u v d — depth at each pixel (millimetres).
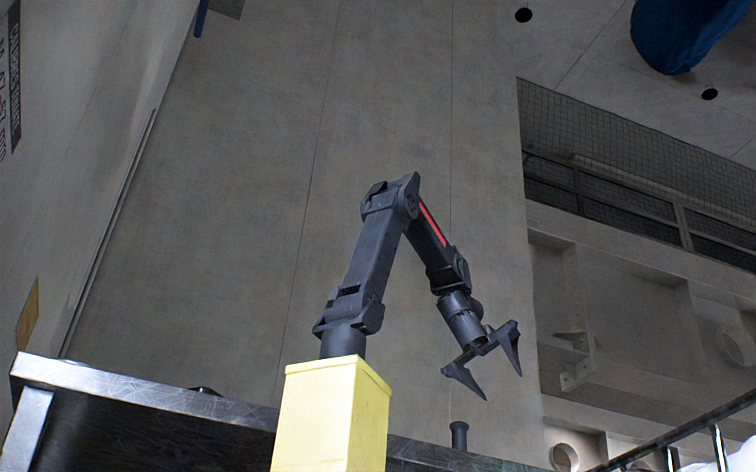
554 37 10568
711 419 1524
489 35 6936
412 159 5512
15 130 1511
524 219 5624
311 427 797
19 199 1739
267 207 4691
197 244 4323
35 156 1774
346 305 937
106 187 3323
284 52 5626
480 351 1259
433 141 5730
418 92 6010
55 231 2357
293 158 5029
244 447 990
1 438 2402
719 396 9034
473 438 4312
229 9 5100
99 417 937
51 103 1776
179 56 5154
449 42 6604
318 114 5383
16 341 2204
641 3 8969
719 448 1486
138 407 897
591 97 11451
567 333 8640
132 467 1107
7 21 1235
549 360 8557
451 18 6843
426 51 6383
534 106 11027
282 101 5309
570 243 9446
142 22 2907
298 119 5269
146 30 3095
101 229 3614
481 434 4350
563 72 11083
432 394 4373
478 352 1260
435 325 4683
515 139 6166
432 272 1314
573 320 8914
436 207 5316
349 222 4896
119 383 893
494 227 5438
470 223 5361
